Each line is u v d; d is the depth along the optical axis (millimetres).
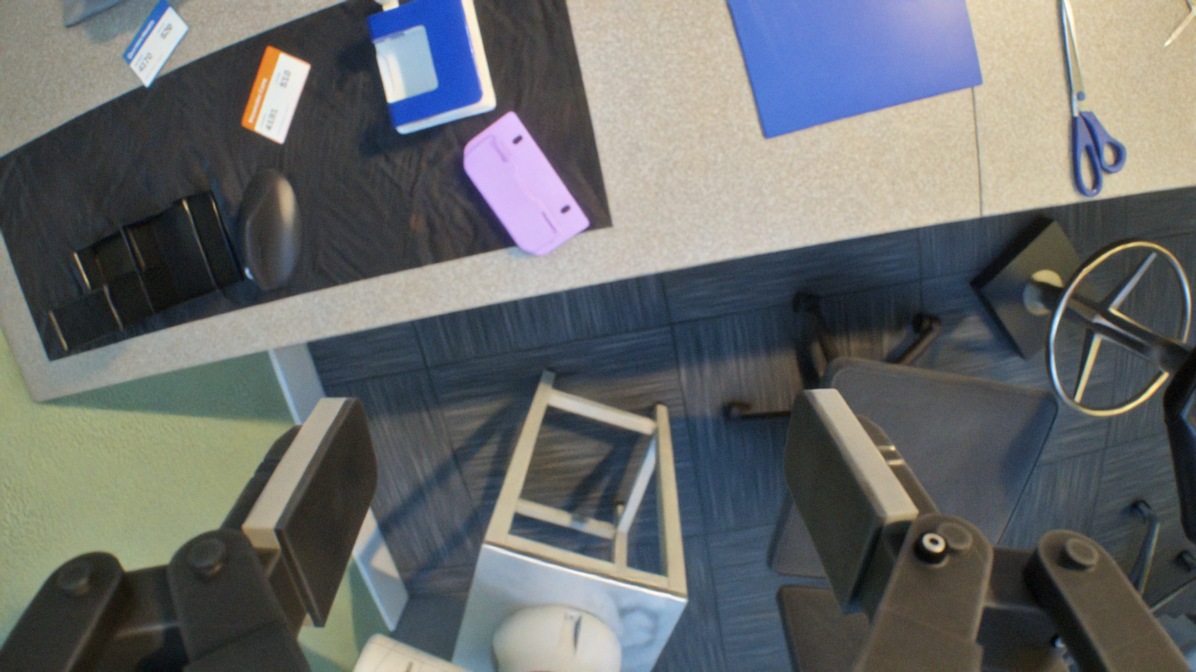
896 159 546
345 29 525
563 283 603
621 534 1422
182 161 572
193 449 1015
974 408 924
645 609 839
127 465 851
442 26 480
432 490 1570
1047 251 1227
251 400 1215
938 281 1323
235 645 54
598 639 815
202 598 63
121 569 66
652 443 1343
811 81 523
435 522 1605
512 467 1010
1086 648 57
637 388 1444
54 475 707
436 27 480
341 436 100
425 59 517
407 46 517
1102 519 1533
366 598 1502
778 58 518
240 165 572
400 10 476
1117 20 479
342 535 97
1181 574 1608
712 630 1698
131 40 528
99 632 58
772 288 1348
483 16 519
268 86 542
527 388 1457
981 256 1297
